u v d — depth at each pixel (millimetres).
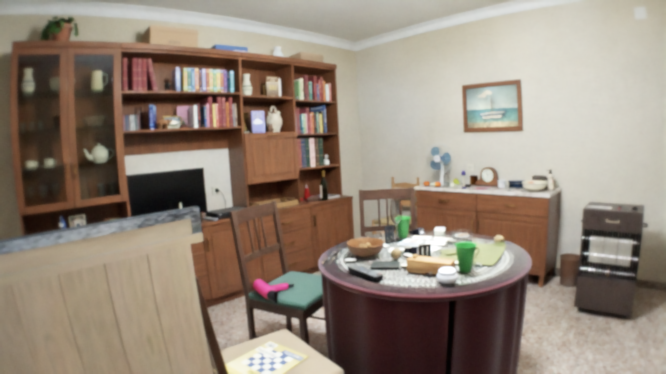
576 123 2733
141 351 698
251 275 3046
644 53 2213
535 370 1699
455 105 3564
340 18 3408
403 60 3934
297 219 3364
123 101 2591
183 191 2794
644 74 2247
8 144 1988
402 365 1230
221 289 2851
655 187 2307
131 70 2430
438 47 3595
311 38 3897
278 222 2276
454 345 1186
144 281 711
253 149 3150
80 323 598
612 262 2062
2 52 1871
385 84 4163
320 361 1257
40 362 526
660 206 2288
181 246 781
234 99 3122
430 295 1158
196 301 810
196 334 808
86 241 616
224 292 2863
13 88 1771
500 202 2931
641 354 1593
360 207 2617
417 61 3806
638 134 2363
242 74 3348
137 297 698
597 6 2408
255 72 3447
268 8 3002
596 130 2616
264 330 2427
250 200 3503
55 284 564
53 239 564
